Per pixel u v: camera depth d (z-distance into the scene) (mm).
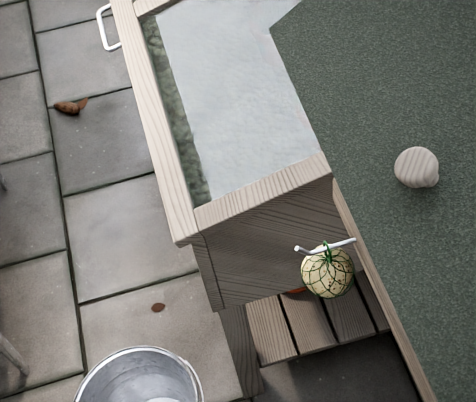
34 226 2162
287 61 574
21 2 2783
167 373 1683
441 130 466
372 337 1842
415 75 493
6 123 2423
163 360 1639
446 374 409
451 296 423
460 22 487
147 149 2294
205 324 1912
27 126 2406
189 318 1928
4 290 2042
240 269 1227
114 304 1978
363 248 685
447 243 436
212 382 1817
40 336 1946
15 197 2234
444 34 491
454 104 467
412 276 442
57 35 2657
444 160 457
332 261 724
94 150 2315
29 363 1904
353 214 484
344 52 540
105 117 2395
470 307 414
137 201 2176
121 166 2264
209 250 1149
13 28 2701
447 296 424
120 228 2125
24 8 2761
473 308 413
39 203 2211
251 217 1103
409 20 513
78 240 2115
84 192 2221
